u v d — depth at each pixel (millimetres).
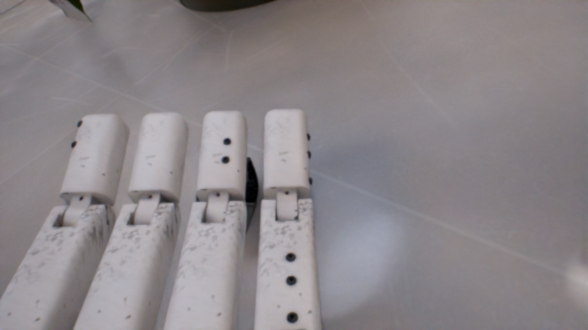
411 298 153
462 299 148
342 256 174
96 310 91
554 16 252
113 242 105
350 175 206
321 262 175
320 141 230
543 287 143
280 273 97
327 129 236
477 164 189
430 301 151
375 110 236
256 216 204
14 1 676
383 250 171
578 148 180
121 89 348
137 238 105
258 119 262
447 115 217
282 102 268
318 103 256
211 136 125
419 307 150
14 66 466
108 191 120
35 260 101
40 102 375
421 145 207
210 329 87
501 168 183
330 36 312
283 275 96
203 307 91
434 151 201
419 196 185
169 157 122
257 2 389
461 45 257
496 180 180
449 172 190
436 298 151
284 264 98
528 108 204
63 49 461
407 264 163
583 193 164
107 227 118
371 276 164
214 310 90
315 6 358
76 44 461
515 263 152
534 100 207
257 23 366
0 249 241
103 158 123
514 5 273
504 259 154
